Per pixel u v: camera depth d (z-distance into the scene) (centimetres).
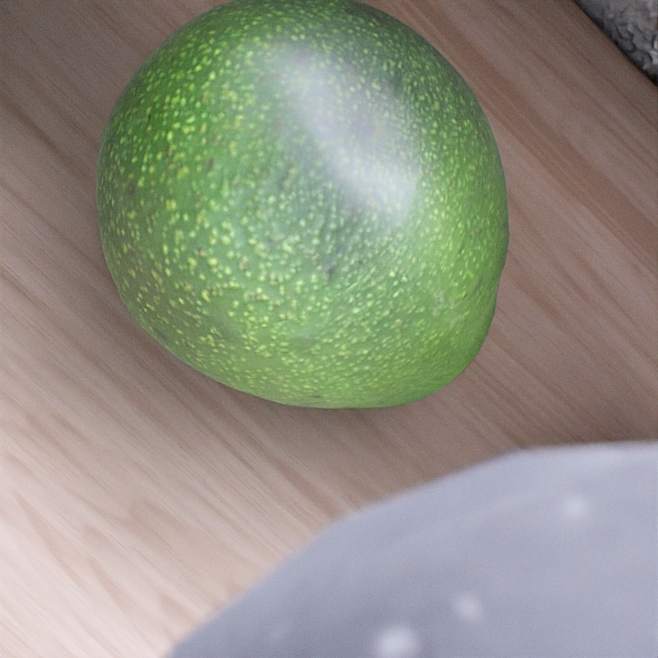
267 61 24.4
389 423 32.6
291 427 31.6
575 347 35.4
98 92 31.9
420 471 32.6
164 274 25.1
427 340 26.7
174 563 29.7
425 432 33.0
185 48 25.2
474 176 26.0
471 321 27.5
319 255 24.4
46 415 29.4
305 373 26.3
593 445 34.8
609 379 35.5
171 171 24.4
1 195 30.3
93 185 31.2
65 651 28.3
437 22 36.3
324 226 24.3
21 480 28.8
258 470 31.0
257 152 24.0
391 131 24.8
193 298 25.1
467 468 33.2
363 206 24.4
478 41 36.7
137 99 25.4
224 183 24.1
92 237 30.9
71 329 30.1
